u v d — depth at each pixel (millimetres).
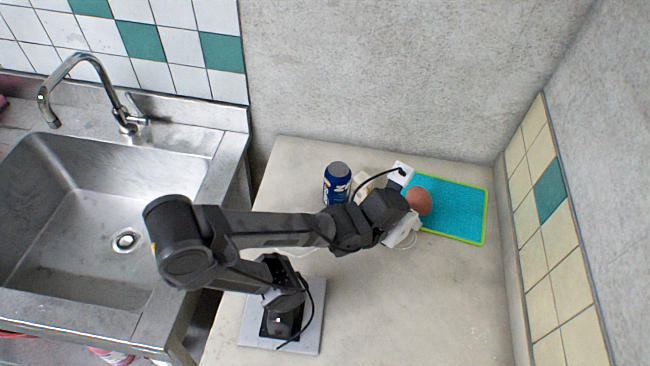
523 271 831
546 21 782
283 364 768
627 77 611
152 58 1001
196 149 1092
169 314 816
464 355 794
